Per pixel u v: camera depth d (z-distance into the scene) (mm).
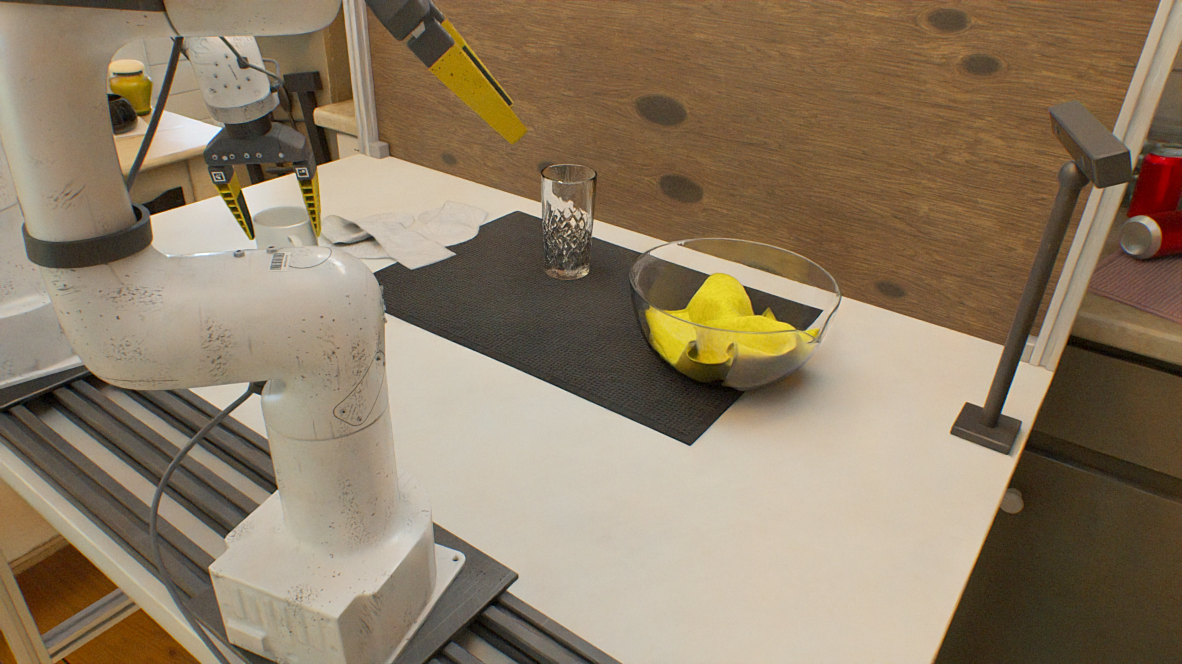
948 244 1040
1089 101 889
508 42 1336
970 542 737
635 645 628
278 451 515
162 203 1577
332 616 507
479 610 608
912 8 958
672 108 1202
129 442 774
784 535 737
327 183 1482
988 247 1012
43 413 859
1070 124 731
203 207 1364
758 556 714
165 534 672
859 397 934
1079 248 925
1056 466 1192
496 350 992
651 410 894
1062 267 971
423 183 1498
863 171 1069
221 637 579
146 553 657
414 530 573
